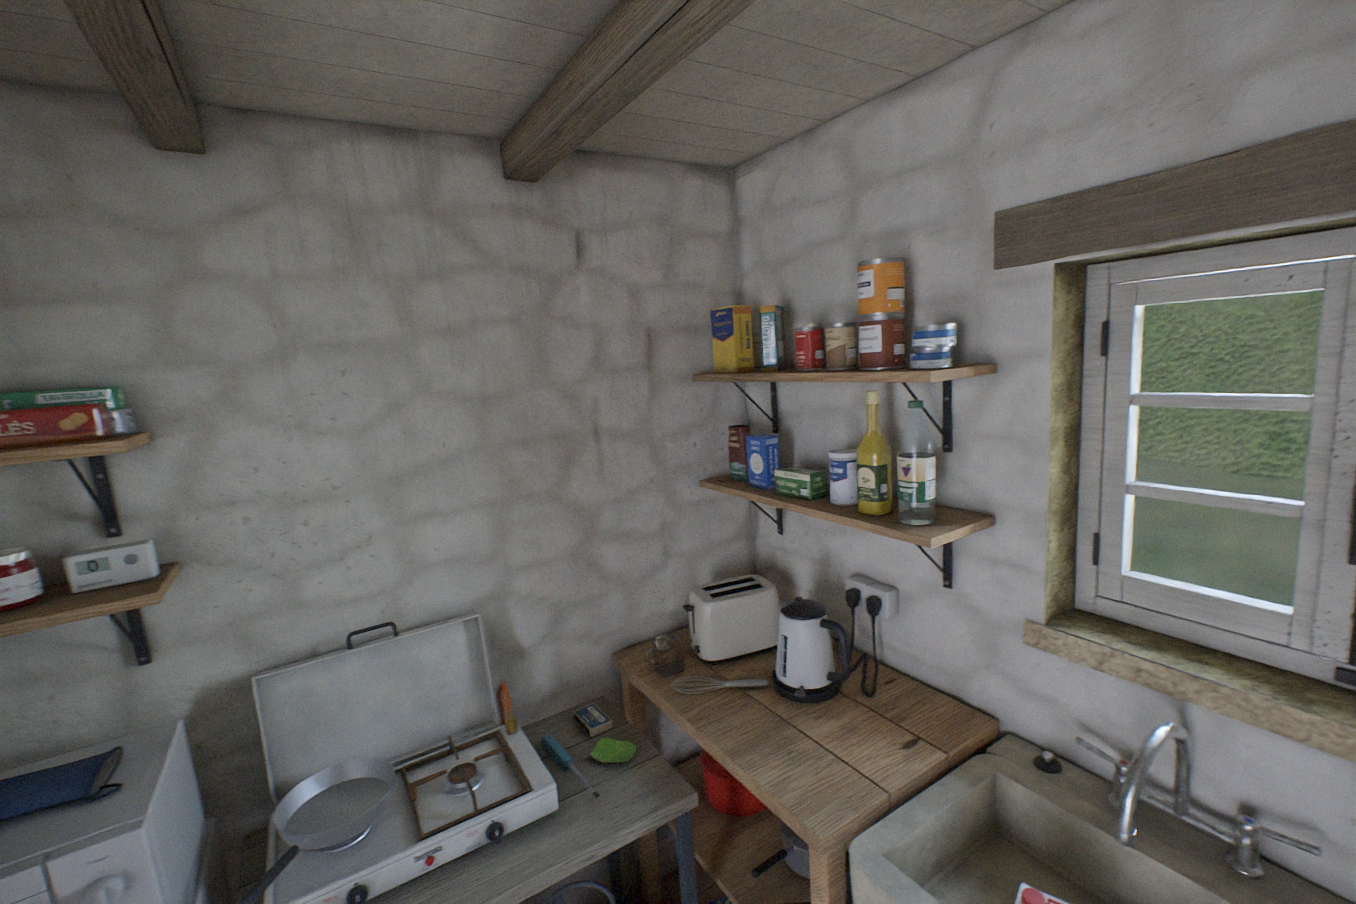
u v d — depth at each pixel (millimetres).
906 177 1424
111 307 1199
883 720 1446
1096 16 1063
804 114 1526
